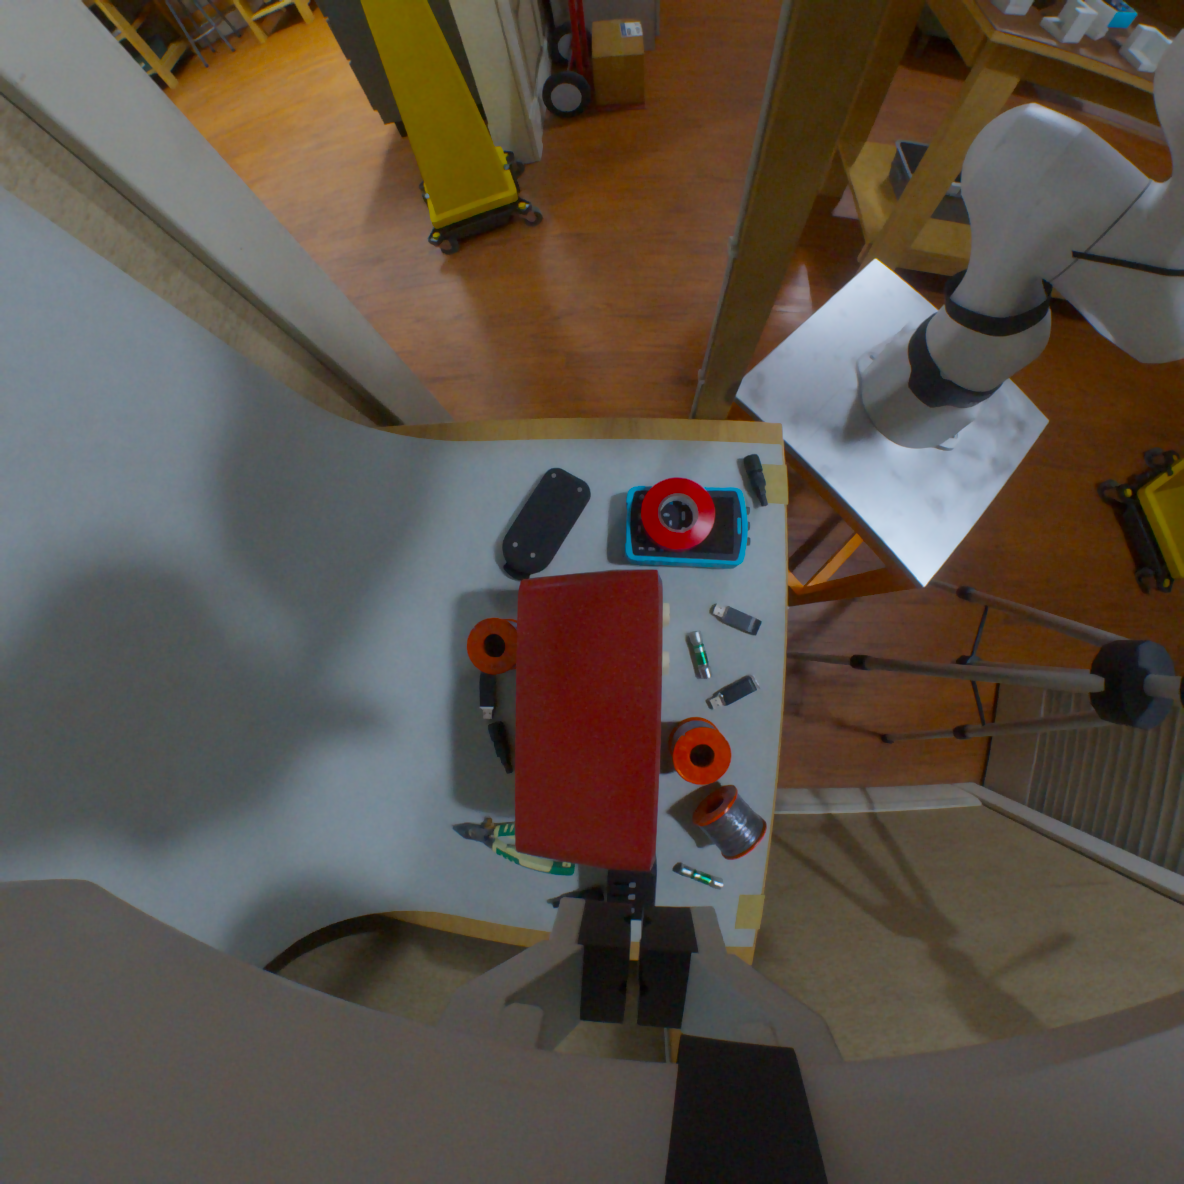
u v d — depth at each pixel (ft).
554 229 4.559
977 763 3.370
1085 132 0.563
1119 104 1.367
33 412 0.592
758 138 0.595
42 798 0.607
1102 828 2.029
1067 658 3.306
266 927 1.186
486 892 1.625
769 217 0.744
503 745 1.624
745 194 0.720
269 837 1.263
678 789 1.571
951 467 1.723
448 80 2.906
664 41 4.770
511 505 1.772
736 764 1.551
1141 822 1.758
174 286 0.976
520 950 1.671
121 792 0.787
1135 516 3.060
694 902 1.511
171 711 0.949
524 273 4.538
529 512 1.673
